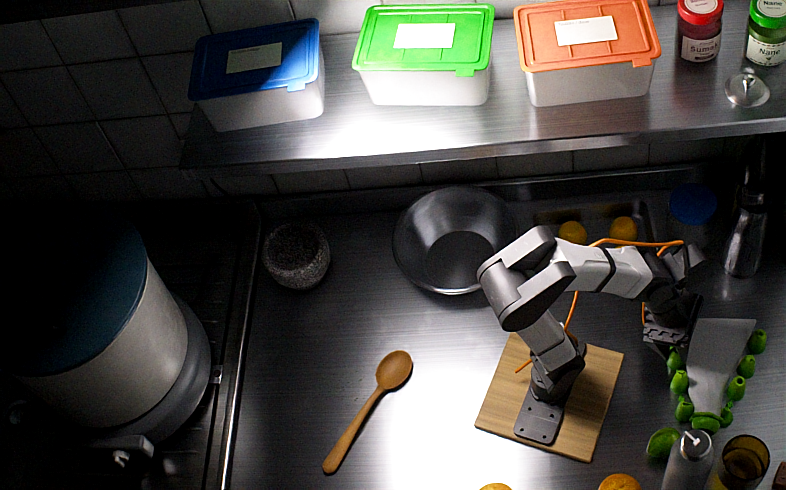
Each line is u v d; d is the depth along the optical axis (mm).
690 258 1341
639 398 1458
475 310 1620
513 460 1414
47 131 1651
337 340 1611
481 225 1725
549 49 1249
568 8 1299
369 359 1577
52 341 1272
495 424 1449
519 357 1530
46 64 1517
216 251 1788
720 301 1562
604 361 1502
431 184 1765
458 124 1292
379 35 1313
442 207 1732
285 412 1522
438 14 1329
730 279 1590
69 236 1405
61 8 1040
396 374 1548
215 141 1330
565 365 1359
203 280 1720
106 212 1446
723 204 1705
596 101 1289
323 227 1793
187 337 1541
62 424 1464
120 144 1678
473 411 1484
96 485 1459
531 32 1277
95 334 1281
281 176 1748
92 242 1391
